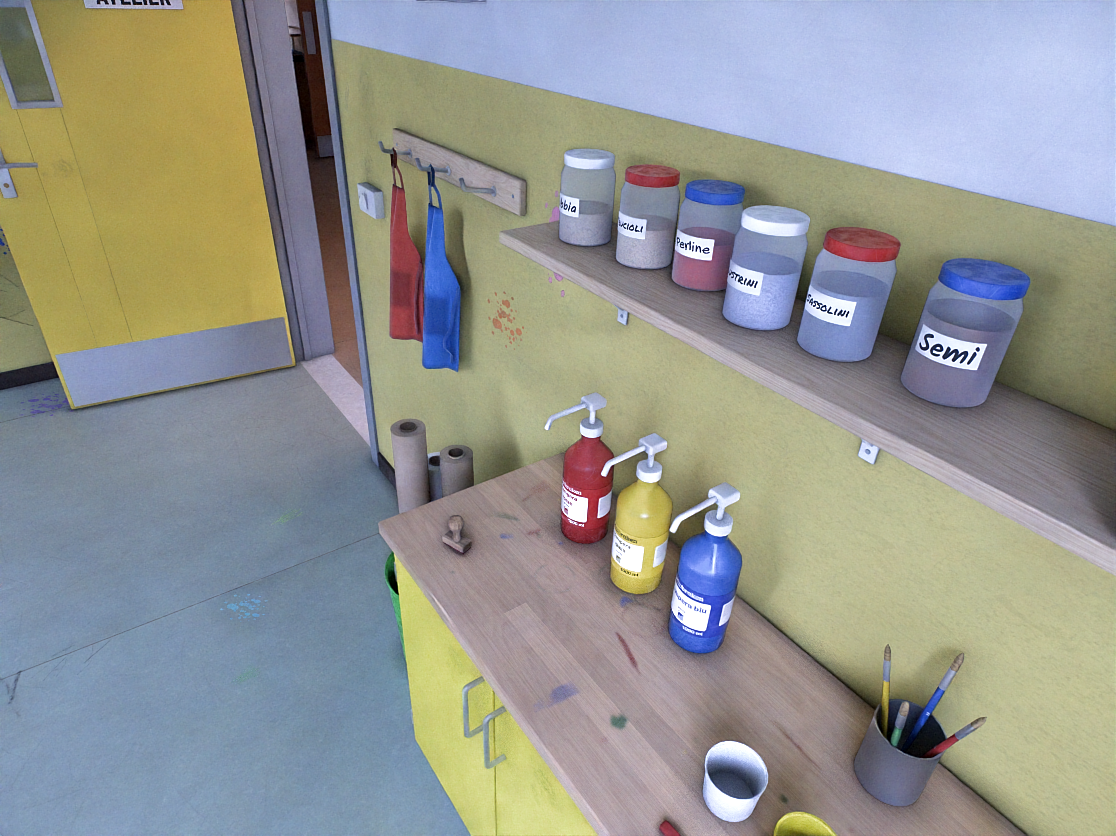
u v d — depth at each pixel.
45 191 2.648
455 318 1.745
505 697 1.038
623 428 1.367
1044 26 0.646
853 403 0.715
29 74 2.768
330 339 3.559
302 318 3.410
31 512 2.502
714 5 0.929
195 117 2.766
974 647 0.882
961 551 0.860
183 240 2.954
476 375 1.840
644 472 1.110
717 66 0.952
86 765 1.729
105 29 2.508
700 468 1.214
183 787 1.691
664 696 1.044
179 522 2.484
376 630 2.110
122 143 2.692
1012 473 0.621
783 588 1.130
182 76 2.683
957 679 0.915
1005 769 0.895
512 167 1.426
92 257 2.824
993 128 0.704
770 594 1.159
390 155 1.733
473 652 1.102
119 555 2.337
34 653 1.999
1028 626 0.817
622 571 1.196
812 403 0.731
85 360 2.991
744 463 1.123
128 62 2.584
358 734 1.823
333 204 5.835
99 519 2.483
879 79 0.781
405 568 1.283
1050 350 0.717
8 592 2.186
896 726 0.845
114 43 2.539
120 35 2.536
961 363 0.688
